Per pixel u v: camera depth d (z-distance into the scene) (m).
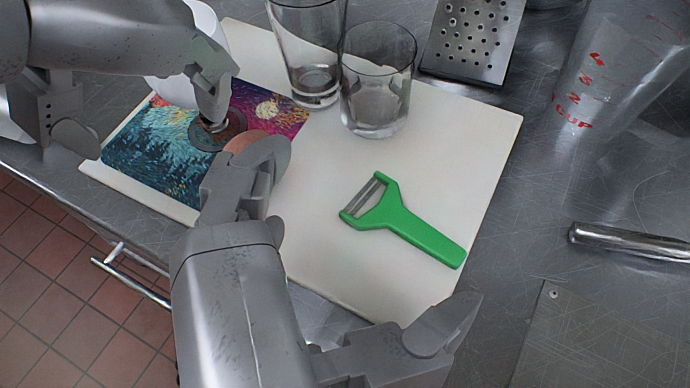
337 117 0.507
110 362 1.255
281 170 0.227
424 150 0.477
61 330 1.310
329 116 0.508
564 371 0.363
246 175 0.189
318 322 0.398
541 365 0.367
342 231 0.431
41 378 1.241
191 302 0.128
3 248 1.463
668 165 0.466
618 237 0.401
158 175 0.475
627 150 0.479
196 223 0.161
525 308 0.396
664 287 0.399
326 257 0.418
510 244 0.428
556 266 0.415
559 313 0.388
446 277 0.402
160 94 0.401
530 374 0.363
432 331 0.164
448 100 0.512
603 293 0.399
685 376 0.357
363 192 0.451
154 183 0.470
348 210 0.441
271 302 0.133
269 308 0.131
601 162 0.472
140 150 0.494
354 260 0.415
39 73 0.216
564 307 0.390
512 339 0.382
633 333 0.376
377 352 0.153
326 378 0.141
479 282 0.410
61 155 0.513
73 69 0.193
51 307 1.348
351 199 0.449
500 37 0.478
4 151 0.520
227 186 0.180
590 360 0.367
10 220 1.518
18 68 0.169
